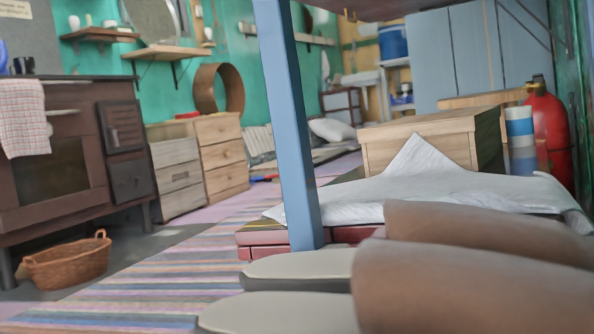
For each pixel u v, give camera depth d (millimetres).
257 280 406
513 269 250
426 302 240
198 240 2120
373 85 6584
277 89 493
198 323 335
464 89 2160
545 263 265
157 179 2589
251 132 4086
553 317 221
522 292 233
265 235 584
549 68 2026
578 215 507
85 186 2212
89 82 2102
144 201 2404
